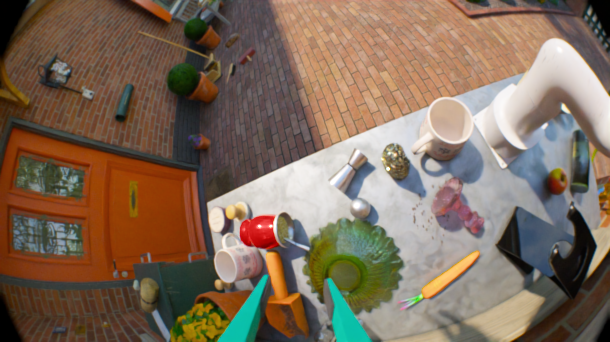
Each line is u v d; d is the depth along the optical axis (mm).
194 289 590
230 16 2645
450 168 325
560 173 151
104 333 349
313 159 462
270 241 399
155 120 1600
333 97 1436
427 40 1135
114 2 839
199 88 1861
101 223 898
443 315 275
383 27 1320
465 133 281
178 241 1569
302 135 1505
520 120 175
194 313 311
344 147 433
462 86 999
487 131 272
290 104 1604
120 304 737
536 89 110
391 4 1306
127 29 1181
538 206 207
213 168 1939
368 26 1386
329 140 1397
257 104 1786
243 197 543
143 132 1434
